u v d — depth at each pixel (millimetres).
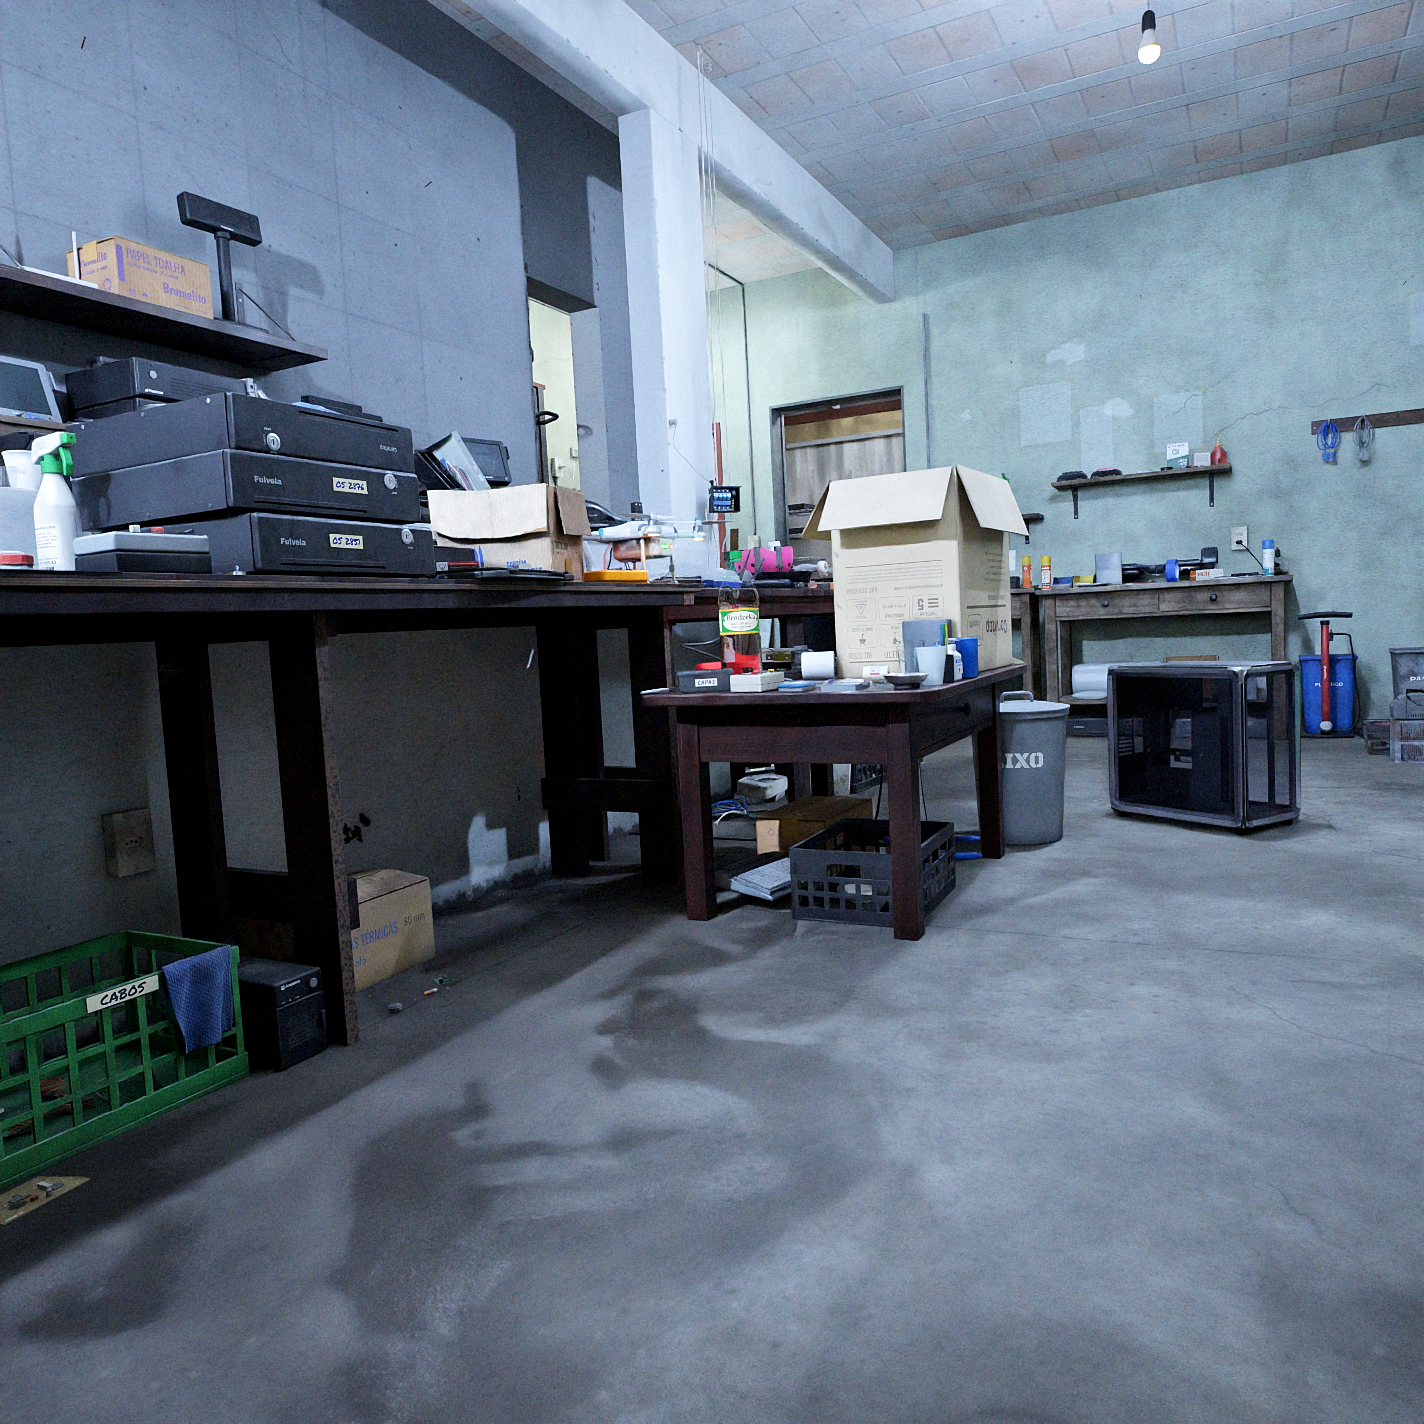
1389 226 5243
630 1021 1910
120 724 1987
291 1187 1386
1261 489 5604
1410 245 5211
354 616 2415
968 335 6232
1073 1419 920
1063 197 5697
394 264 3492
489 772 2928
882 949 2247
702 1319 1078
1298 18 4051
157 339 2688
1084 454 5996
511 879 3008
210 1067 1699
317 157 3212
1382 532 5372
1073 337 5966
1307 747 4874
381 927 2213
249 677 2240
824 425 12339
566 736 3040
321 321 3218
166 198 2766
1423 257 5191
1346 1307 1045
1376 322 5304
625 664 3670
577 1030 1880
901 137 4880
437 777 2745
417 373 3582
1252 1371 965
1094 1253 1154
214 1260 1229
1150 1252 1150
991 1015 1848
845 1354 1016
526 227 4124
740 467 6989
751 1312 1085
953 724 2600
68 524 1745
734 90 4369
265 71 3047
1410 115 4932
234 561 1690
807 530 2752
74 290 2328
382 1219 1297
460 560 2373
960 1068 1640
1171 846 3050
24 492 1838
